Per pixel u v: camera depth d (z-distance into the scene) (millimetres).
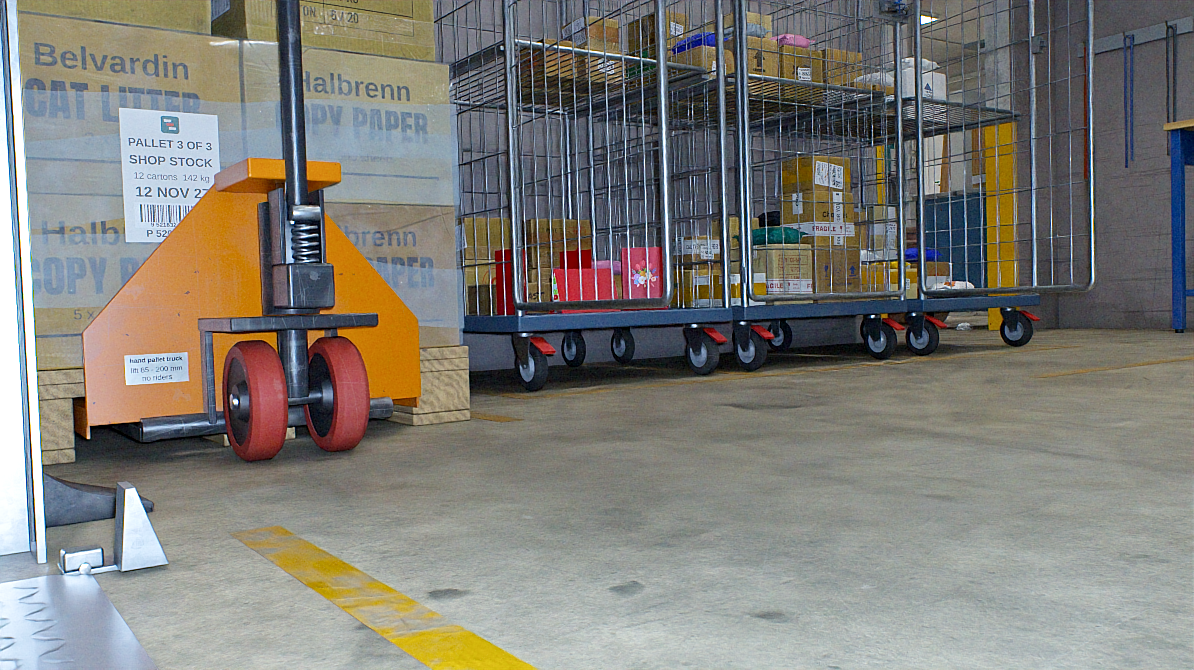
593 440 1567
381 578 804
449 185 1881
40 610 724
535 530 956
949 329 5593
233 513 1086
